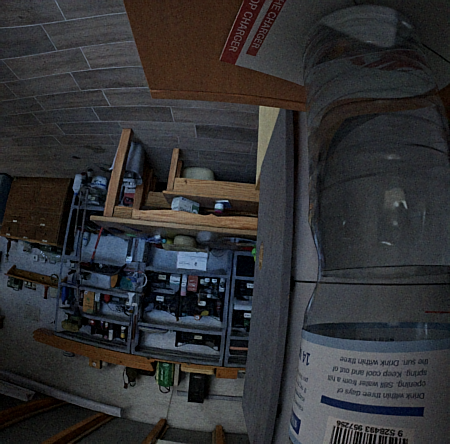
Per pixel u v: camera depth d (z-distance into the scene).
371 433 0.085
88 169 2.885
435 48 0.161
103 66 1.372
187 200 2.334
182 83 0.268
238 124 1.926
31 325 3.142
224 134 2.076
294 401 0.133
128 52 1.275
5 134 2.094
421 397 0.081
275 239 0.565
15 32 1.038
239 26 0.187
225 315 2.887
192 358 2.892
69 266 3.351
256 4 0.163
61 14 0.968
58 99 1.656
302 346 0.139
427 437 0.077
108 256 3.410
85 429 2.060
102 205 3.569
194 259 2.389
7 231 2.998
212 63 0.237
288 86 0.258
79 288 2.918
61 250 3.134
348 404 0.096
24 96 1.572
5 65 1.250
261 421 0.445
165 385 2.709
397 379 0.087
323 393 0.108
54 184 3.156
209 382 3.063
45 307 3.216
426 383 0.082
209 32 0.199
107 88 1.579
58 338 2.758
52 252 3.155
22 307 3.196
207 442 2.476
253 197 2.254
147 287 3.210
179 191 2.257
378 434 0.083
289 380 0.447
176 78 0.261
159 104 1.753
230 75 0.252
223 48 0.217
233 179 2.920
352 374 0.100
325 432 0.099
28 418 2.011
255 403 0.539
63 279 3.235
